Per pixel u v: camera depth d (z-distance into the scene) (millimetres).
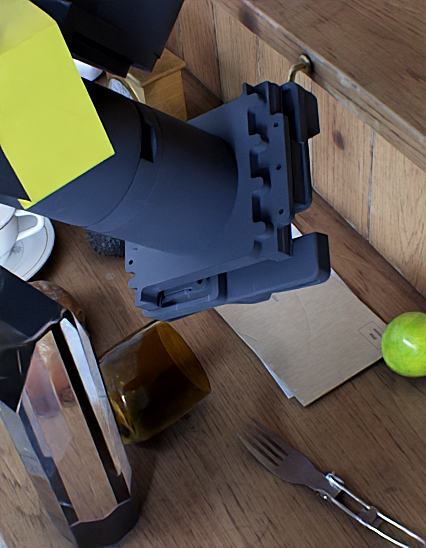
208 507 661
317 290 798
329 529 636
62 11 283
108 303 823
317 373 733
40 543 655
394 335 693
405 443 679
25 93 256
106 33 301
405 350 684
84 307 823
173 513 661
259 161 372
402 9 426
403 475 659
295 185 364
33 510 677
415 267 771
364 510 642
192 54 1043
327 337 758
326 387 722
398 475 660
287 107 383
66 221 343
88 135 279
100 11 302
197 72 1053
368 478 662
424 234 733
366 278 806
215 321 792
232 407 724
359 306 778
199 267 377
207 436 707
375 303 784
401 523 631
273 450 687
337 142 807
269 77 879
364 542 625
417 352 679
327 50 406
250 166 368
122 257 863
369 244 836
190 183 351
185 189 350
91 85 328
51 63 254
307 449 687
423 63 391
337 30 418
